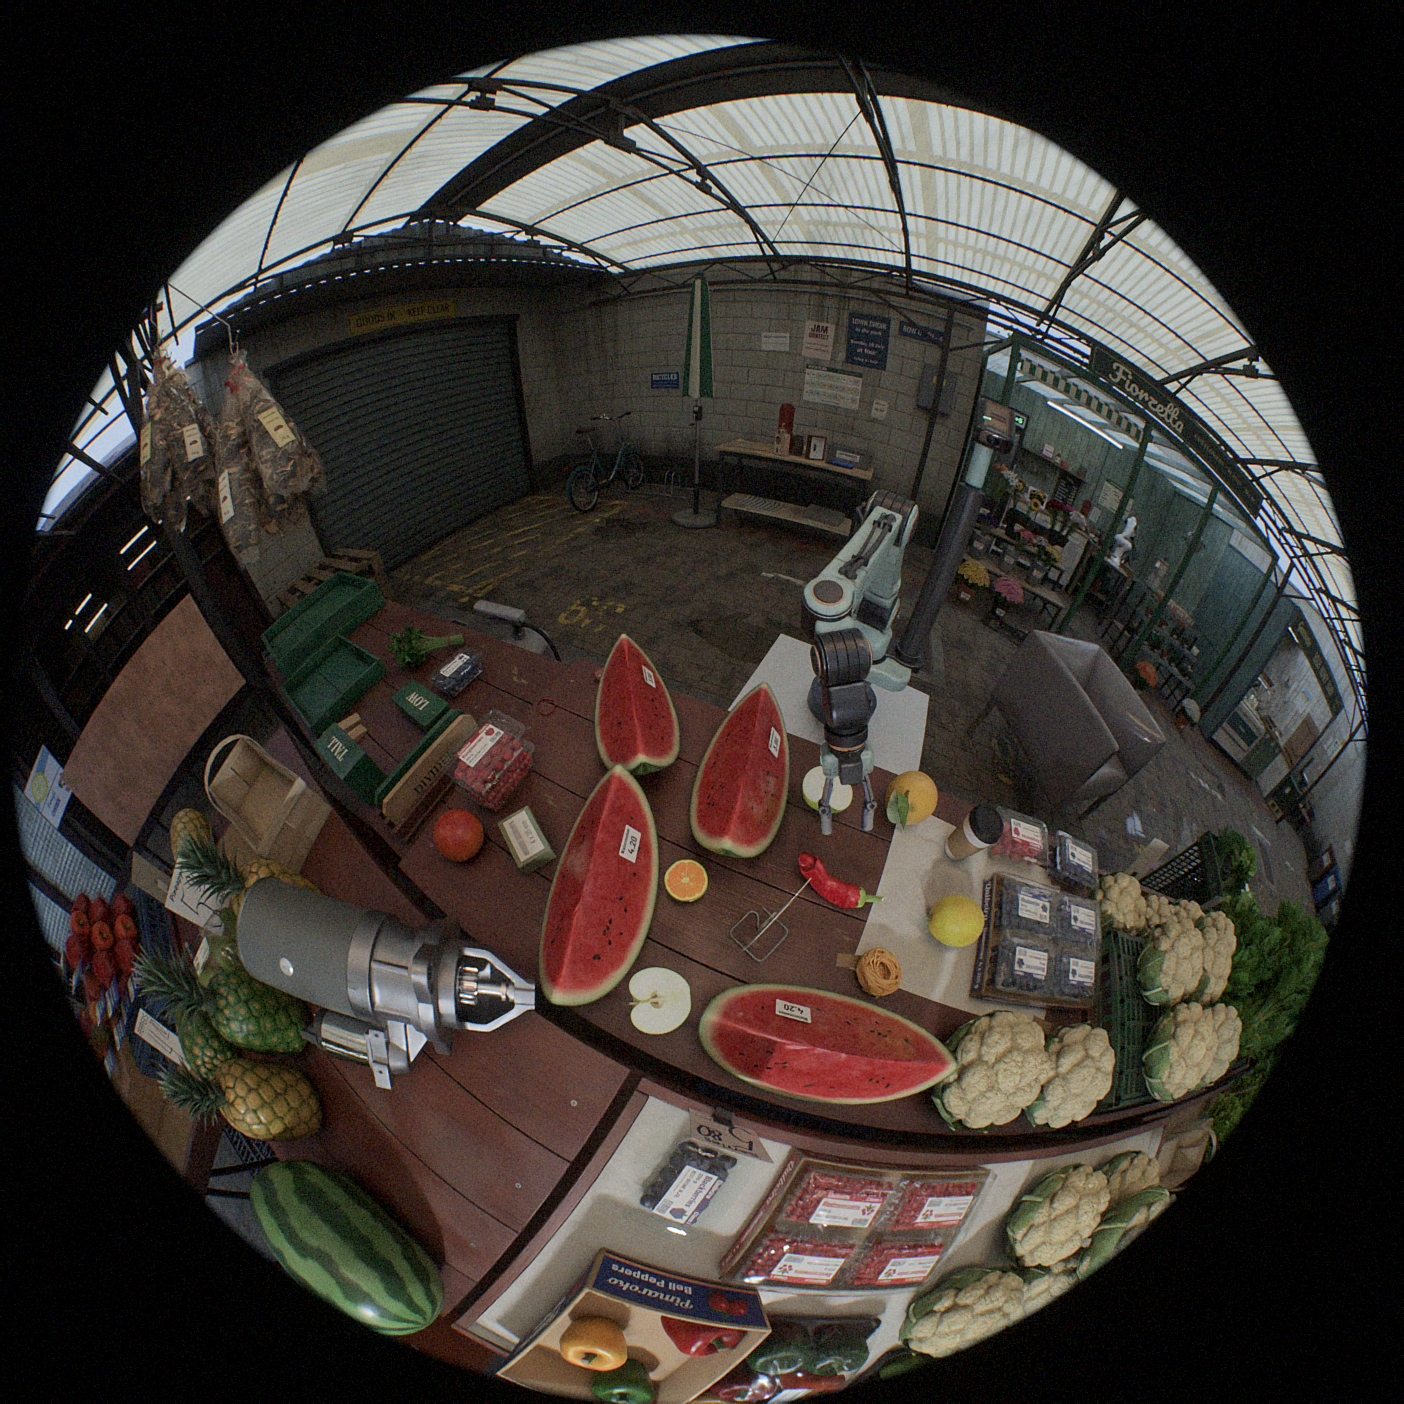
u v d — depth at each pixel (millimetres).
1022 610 2815
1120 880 397
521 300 2493
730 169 658
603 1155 224
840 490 3578
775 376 2929
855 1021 329
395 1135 186
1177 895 692
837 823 570
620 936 408
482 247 1240
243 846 395
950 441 2587
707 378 2383
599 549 3073
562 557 2993
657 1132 264
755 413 3336
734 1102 744
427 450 2845
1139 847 1172
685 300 2528
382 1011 221
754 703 597
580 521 3578
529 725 695
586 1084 288
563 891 437
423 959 242
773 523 3555
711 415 3542
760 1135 244
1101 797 1221
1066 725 1062
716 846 449
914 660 728
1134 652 2045
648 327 2899
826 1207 156
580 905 386
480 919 457
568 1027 378
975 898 467
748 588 2627
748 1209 187
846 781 353
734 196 974
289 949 189
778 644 1057
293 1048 188
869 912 474
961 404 2252
